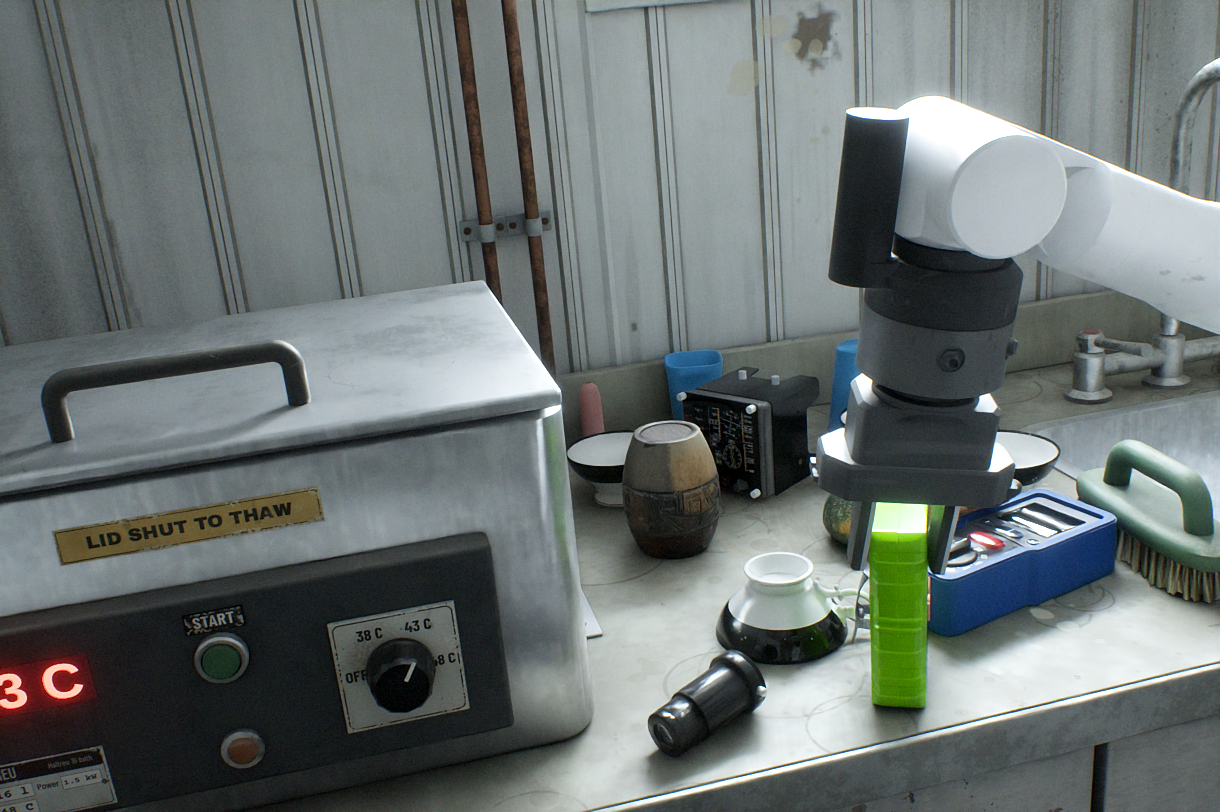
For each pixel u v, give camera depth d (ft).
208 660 2.119
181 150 3.714
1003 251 1.927
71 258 3.732
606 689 2.672
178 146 3.709
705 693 2.417
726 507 3.608
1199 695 2.533
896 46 4.176
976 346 2.068
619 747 2.450
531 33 3.863
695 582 3.143
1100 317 4.640
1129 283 2.128
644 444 3.202
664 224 4.157
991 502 2.256
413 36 3.778
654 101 4.018
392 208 3.927
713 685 2.435
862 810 2.515
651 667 2.746
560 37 3.889
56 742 2.133
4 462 2.096
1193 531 2.802
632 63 3.972
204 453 2.091
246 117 3.731
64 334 3.797
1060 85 4.374
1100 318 4.641
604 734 2.501
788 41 4.077
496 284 3.939
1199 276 2.103
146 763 2.188
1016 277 2.070
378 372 2.450
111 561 2.130
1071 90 4.391
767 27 4.030
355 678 2.230
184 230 3.789
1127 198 2.043
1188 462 4.154
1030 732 2.447
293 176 3.820
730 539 3.383
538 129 3.963
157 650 2.127
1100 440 4.042
